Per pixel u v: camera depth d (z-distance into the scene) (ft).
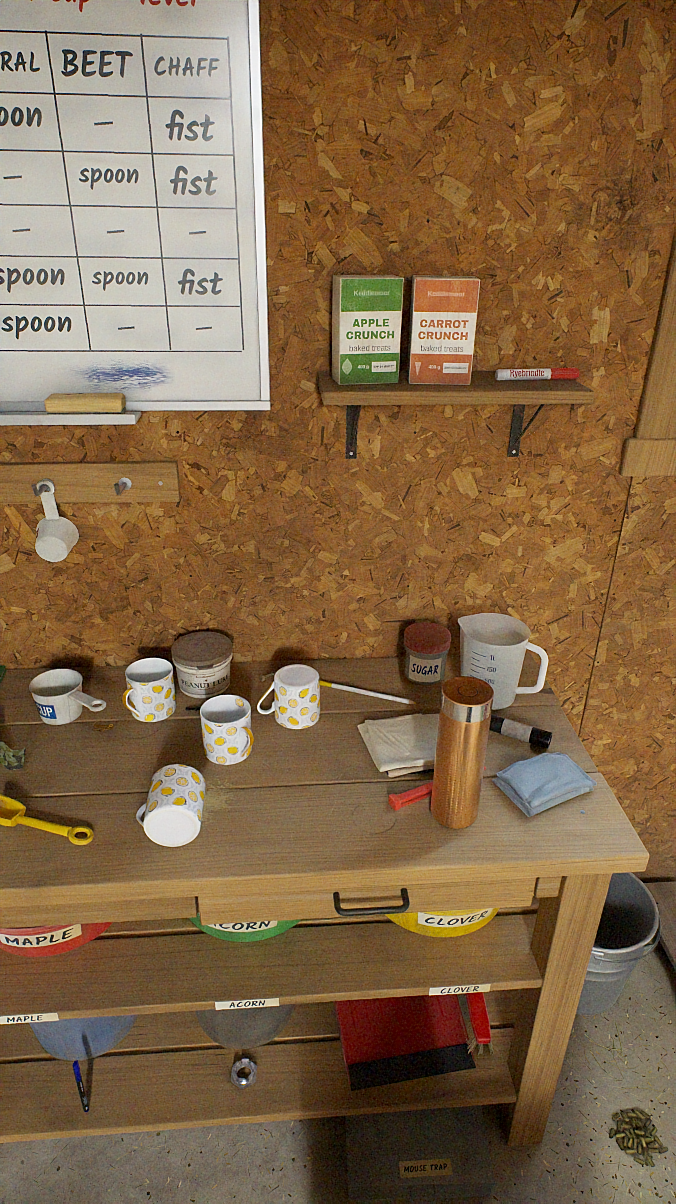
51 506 4.220
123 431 4.149
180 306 3.833
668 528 4.702
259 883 3.346
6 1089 4.522
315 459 4.312
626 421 4.356
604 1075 5.161
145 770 3.935
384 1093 4.532
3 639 4.692
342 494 4.425
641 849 3.496
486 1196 4.514
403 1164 4.489
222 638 4.597
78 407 3.843
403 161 3.649
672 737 5.512
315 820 3.632
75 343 3.875
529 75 3.525
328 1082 4.585
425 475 4.411
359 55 3.436
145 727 4.258
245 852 3.446
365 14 3.367
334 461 4.327
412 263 3.866
